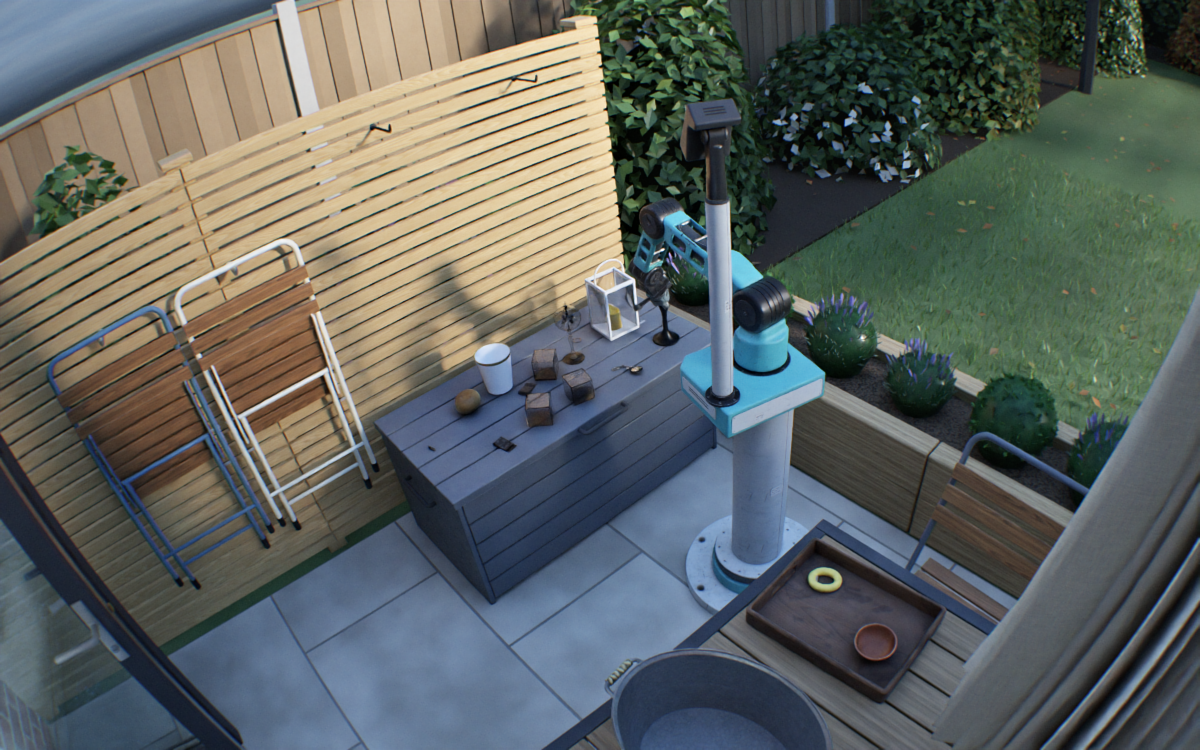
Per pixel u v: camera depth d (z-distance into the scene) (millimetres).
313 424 2459
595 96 2688
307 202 2130
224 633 2434
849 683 1336
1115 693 536
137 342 1911
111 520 2028
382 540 2792
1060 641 595
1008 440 2139
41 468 1795
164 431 2011
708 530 2623
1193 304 453
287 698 2202
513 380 2618
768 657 1434
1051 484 2155
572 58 2627
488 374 2487
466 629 2422
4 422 1662
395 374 2615
